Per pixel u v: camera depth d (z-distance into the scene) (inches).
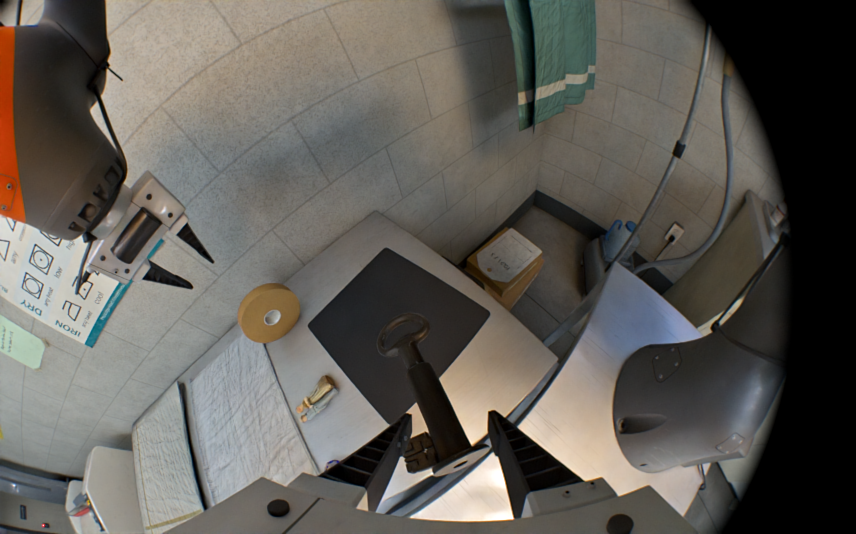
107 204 4.88
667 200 14.79
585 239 40.51
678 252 15.79
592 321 11.02
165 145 12.64
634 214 23.95
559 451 8.43
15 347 9.25
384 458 3.18
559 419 9.48
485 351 14.13
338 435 15.32
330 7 10.45
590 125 22.94
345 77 15.76
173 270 19.41
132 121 9.90
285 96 14.95
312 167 20.58
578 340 11.19
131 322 19.41
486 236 47.95
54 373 14.61
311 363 19.66
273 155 18.02
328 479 2.52
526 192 46.12
